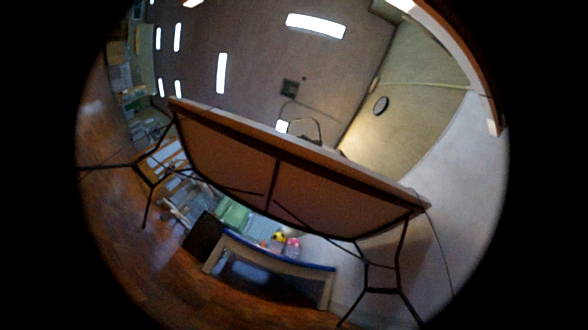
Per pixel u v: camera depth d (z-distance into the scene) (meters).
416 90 0.555
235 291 0.367
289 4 1.049
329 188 0.395
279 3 1.052
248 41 1.727
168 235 0.482
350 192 0.376
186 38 1.663
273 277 1.247
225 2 0.990
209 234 0.757
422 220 0.293
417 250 0.221
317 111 2.359
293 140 0.318
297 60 1.827
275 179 0.442
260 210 0.735
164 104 4.171
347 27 1.130
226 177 0.620
